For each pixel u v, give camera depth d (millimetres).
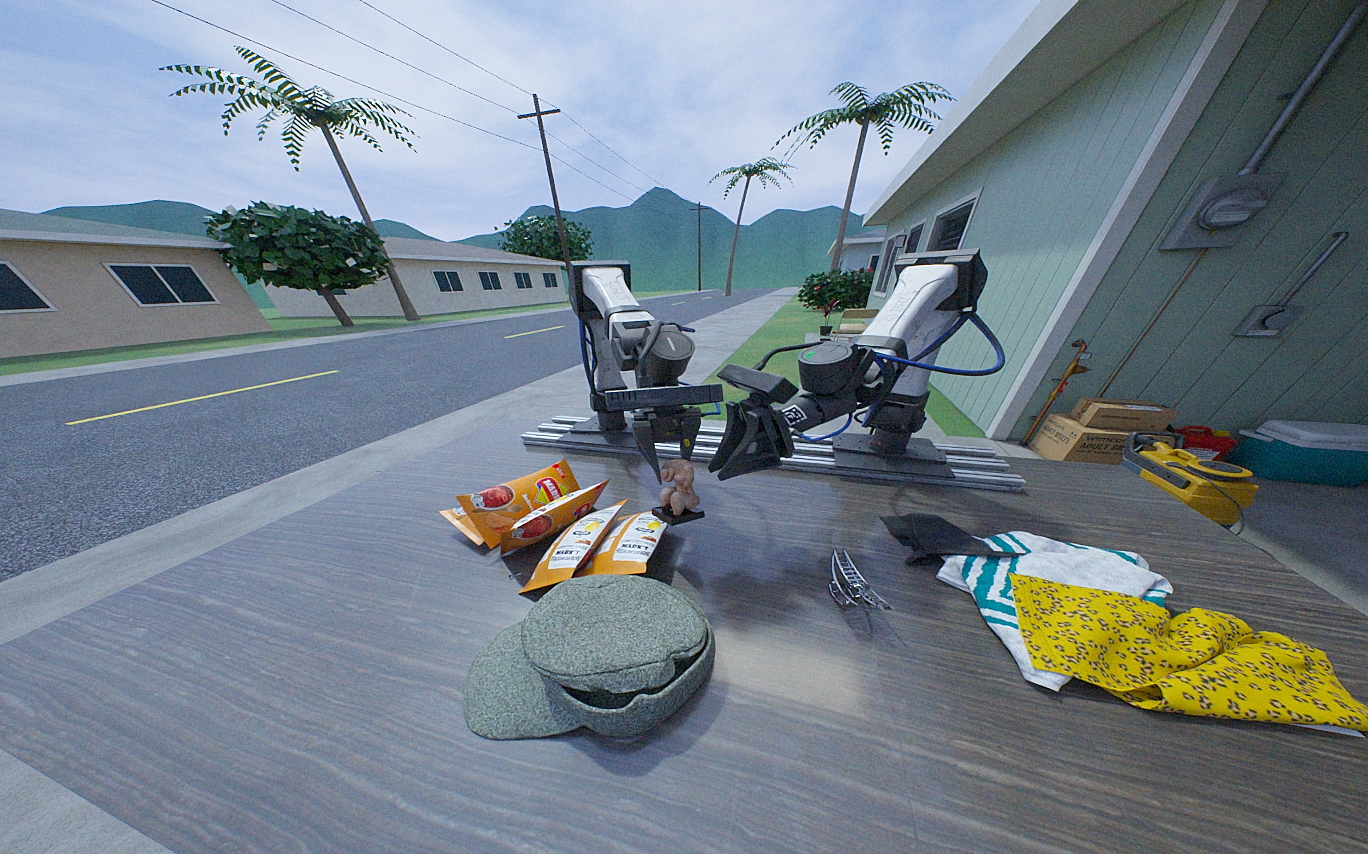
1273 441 1964
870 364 448
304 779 309
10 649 432
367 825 281
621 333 516
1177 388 2126
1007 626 401
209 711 362
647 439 466
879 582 489
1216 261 1789
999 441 2526
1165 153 1626
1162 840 262
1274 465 1950
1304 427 1900
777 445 483
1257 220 1680
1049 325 2130
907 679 371
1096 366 2164
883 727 333
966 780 296
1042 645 376
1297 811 274
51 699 377
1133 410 1949
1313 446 1844
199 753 329
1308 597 449
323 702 367
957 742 320
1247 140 1558
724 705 354
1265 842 260
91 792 305
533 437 927
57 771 319
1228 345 1961
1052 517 607
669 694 321
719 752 319
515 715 339
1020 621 400
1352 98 1438
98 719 358
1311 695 332
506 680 365
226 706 366
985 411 2703
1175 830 267
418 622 451
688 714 347
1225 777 293
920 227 5362
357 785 304
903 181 4538
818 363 420
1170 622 418
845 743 322
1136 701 344
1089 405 2070
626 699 333
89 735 345
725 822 277
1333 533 1579
